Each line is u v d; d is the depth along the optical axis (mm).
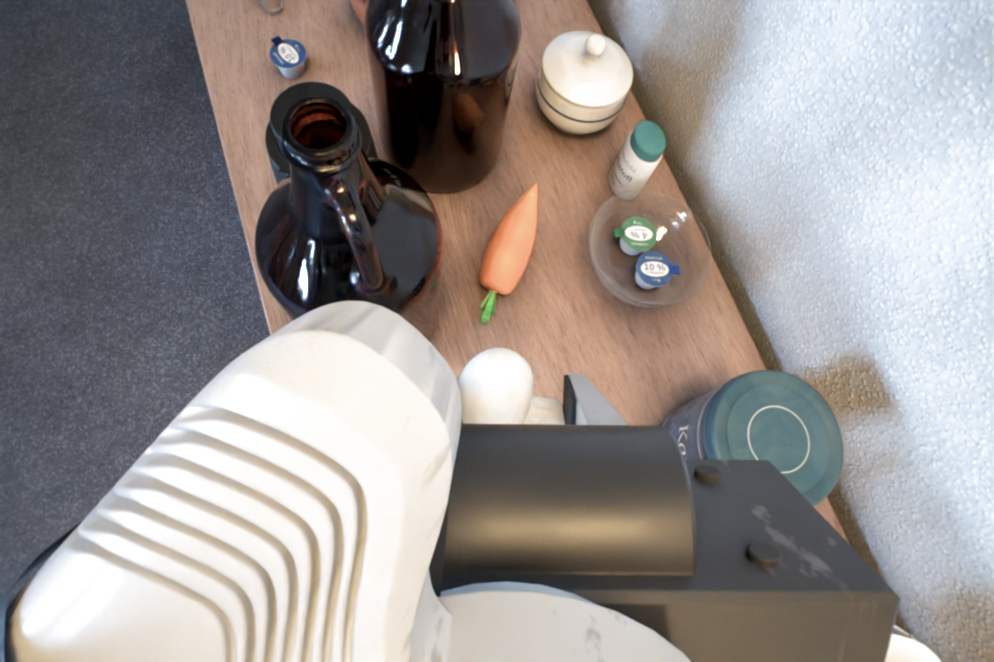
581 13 677
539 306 560
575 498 105
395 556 56
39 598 59
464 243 570
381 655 59
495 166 600
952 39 337
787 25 447
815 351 526
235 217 1486
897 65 374
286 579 56
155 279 1413
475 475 107
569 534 103
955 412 408
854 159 427
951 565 449
